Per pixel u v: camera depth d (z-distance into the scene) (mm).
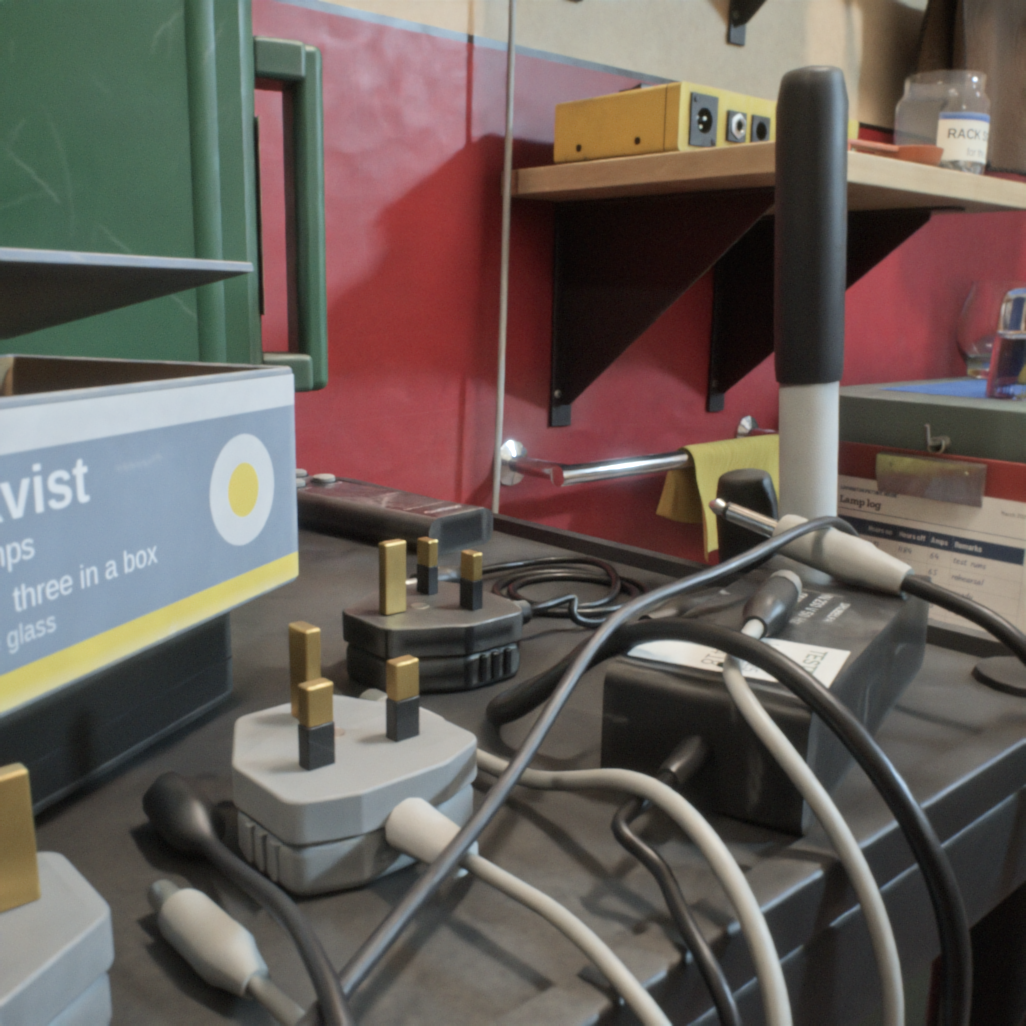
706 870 224
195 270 269
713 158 639
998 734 282
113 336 392
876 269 1147
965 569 946
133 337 395
